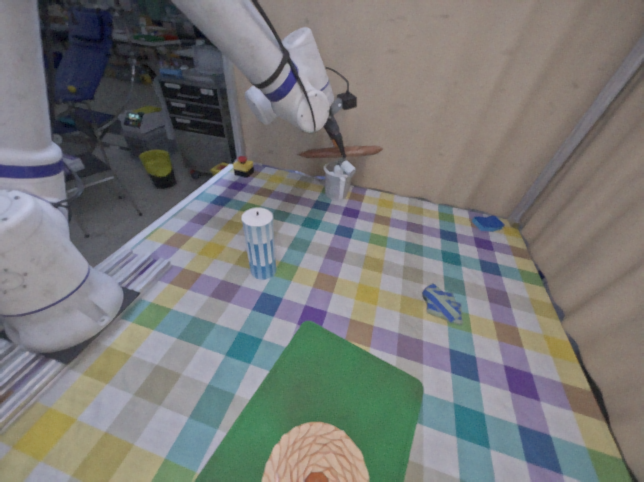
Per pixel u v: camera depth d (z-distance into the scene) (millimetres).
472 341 658
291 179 1194
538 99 826
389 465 461
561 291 760
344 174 1021
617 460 497
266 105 696
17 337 512
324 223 970
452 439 501
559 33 715
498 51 775
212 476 433
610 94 742
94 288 553
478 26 753
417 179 1102
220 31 444
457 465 472
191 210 964
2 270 405
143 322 626
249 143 1224
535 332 693
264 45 486
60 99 2342
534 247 922
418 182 1112
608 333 603
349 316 684
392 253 878
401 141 1024
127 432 469
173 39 5021
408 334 659
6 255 399
